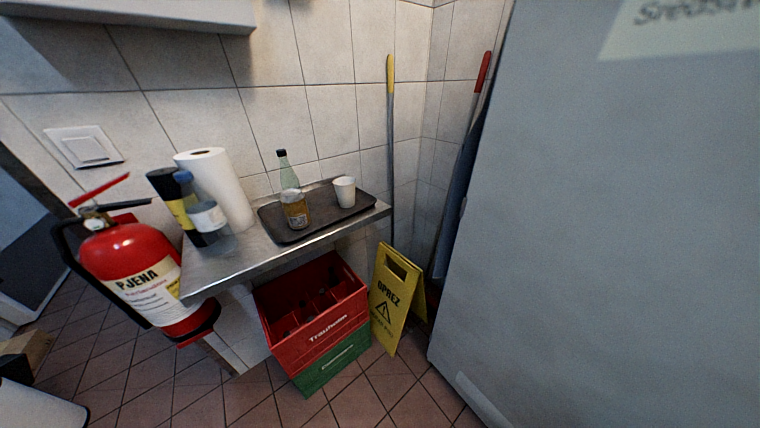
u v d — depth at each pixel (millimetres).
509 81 368
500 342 609
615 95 281
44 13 349
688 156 253
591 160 321
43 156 439
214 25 446
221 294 814
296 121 710
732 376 286
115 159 495
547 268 430
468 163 531
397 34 794
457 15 781
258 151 679
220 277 467
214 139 598
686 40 228
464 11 758
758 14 196
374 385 1018
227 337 919
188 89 525
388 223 1278
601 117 297
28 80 393
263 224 644
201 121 565
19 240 1452
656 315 325
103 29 418
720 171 240
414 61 892
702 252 270
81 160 463
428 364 1086
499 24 694
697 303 288
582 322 414
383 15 733
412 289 900
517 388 621
